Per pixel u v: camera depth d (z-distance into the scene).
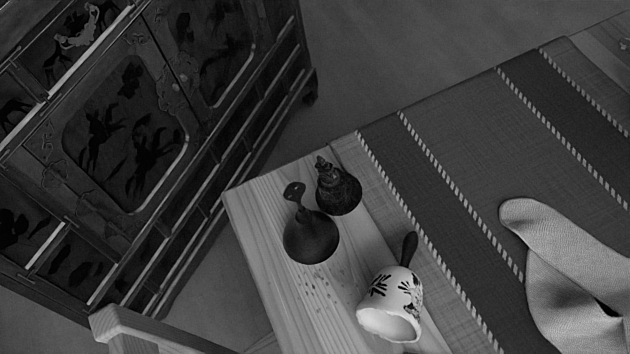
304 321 0.609
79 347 1.412
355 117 1.694
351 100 1.734
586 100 0.717
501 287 0.599
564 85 0.735
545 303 0.571
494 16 1.842
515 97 0.736
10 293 1.525
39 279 0.908
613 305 0.558
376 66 1.798
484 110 0.731
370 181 0.695
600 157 0.669
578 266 0.594
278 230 0.676
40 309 1.486
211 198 1.359
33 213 0.856
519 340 0.568
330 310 0.612
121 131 0.977
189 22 1.048
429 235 0.643
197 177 1.262
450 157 0.699
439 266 0.621
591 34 0.777
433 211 0.660
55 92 0.807
